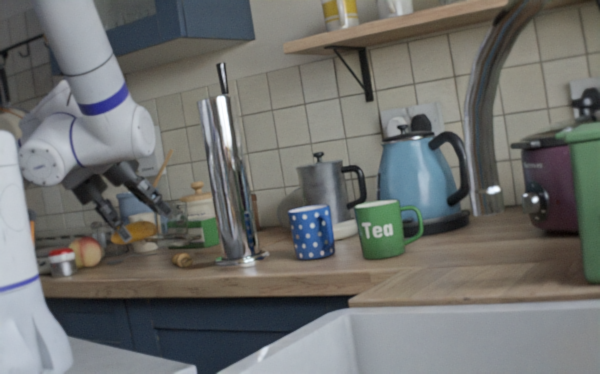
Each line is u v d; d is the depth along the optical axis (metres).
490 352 0.855
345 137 1.866
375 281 1.168
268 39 1.956
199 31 1.778
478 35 1.642
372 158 1.828
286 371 0.833
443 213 1.448
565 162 1.128
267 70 1.970
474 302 0.893
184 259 1.497
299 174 1.600
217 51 2.052
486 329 0.854
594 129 0.807
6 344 0.749
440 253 1.221
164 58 2.040
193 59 2.101
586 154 0.814
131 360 0.824
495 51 0.527
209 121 1.399
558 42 1.547
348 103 1.845
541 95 1.583
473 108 0.541
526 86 1.599
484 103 0.539
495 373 0.854
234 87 2.027
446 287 0.965
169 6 1.734
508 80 1.619
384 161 1.494
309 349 0.877
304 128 1.922
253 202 1.947
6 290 0.764
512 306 0.849
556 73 1.558
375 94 1.803
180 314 1.458
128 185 1.596
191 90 2.109
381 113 1.764
